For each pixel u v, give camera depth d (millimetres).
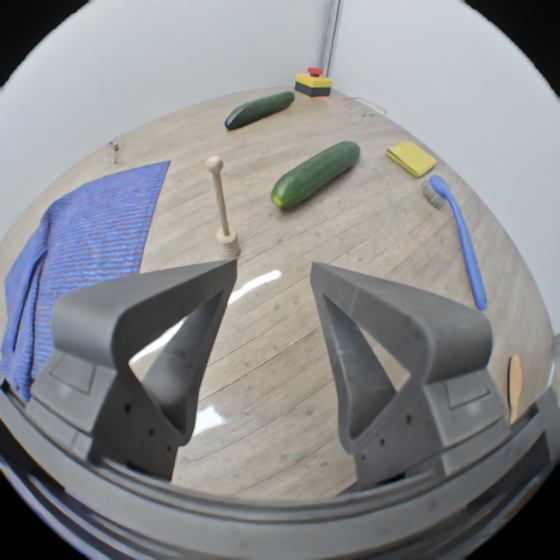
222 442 154
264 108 337
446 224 273
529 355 184
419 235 257
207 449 149
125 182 271
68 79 133
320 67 435
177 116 369
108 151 320
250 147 310
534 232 221
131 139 334
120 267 212
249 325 199
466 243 229
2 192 165
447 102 260
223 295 86
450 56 159
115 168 292
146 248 226
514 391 157
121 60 188
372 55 310
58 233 230
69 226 235
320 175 245
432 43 163
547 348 185
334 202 267
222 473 140
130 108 305
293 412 169
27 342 148
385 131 382
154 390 57
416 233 258
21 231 234
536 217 203
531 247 241
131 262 216
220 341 191
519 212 244
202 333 72
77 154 296
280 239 238
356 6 191
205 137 323
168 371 61
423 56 213
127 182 271
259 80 419
